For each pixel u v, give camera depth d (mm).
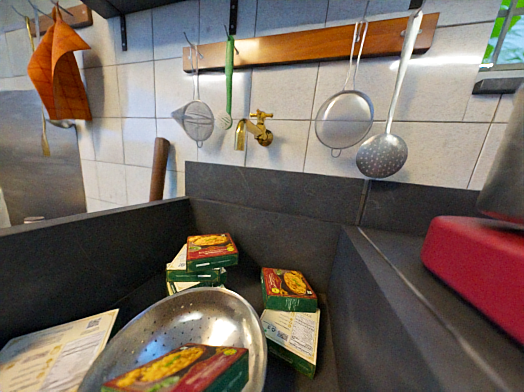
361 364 216
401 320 155
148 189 689
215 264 392
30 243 252
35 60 568
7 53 818
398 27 355
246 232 535
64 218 303
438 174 392
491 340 143
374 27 367
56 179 875
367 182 440
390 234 404
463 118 362
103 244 348
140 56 586
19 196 1031
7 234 232
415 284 212
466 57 345
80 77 665
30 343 237
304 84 445
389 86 391
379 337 185
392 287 202
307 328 339
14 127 910
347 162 446
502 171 175
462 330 150
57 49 560
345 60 408
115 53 620
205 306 347
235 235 549
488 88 331
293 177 476
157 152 570
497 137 351
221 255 393
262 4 442
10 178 1026
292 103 462
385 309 182
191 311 337
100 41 629
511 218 159
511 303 133
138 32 572
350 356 254
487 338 145
